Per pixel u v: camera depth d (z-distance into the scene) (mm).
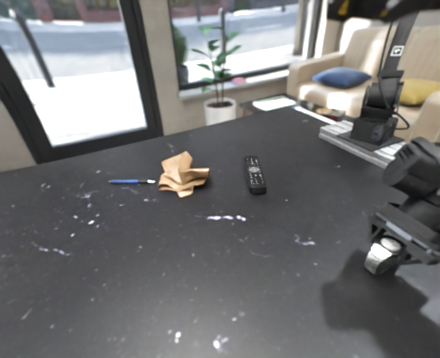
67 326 516
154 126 2559
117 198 814
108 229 708
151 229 699
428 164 465
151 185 862
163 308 526
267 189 817
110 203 796
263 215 723
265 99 2319
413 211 514
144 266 607
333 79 2444
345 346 467
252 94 2877
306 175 870
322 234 662
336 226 682
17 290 586
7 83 1982
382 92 819
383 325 494
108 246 661
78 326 513
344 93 2343
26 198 838
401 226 518
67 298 559
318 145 1032
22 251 668
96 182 890
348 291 541
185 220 720
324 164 920
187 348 469
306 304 521
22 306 558
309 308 515
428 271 580
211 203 773
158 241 664
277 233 669
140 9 2113
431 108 1759
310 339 474
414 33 2306
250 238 658
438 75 2204
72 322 520
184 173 797
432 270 582
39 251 663
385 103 825
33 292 578
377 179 838
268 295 538
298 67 2618
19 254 662
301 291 543
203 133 1170
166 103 2494
